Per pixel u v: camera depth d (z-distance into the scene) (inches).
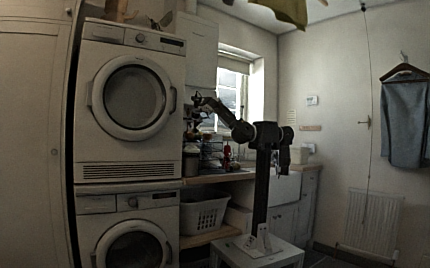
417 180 56.21
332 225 81.34
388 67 63.78
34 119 36.51
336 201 80.76
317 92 88.34
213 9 83.57
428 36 50.06
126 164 46.86
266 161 52.44
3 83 32.52
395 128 59.89
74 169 40.95
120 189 45.42
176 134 52.91
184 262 60.72
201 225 63.32
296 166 81.11
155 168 50.49
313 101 88.96
